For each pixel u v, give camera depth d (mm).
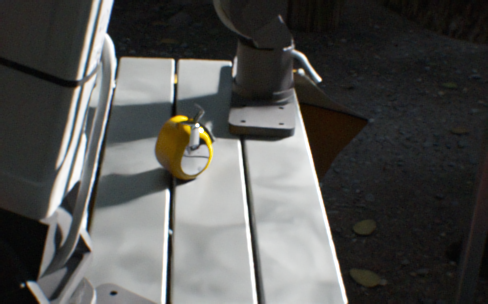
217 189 876
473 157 2612
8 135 523
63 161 532
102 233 797
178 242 792
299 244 800
